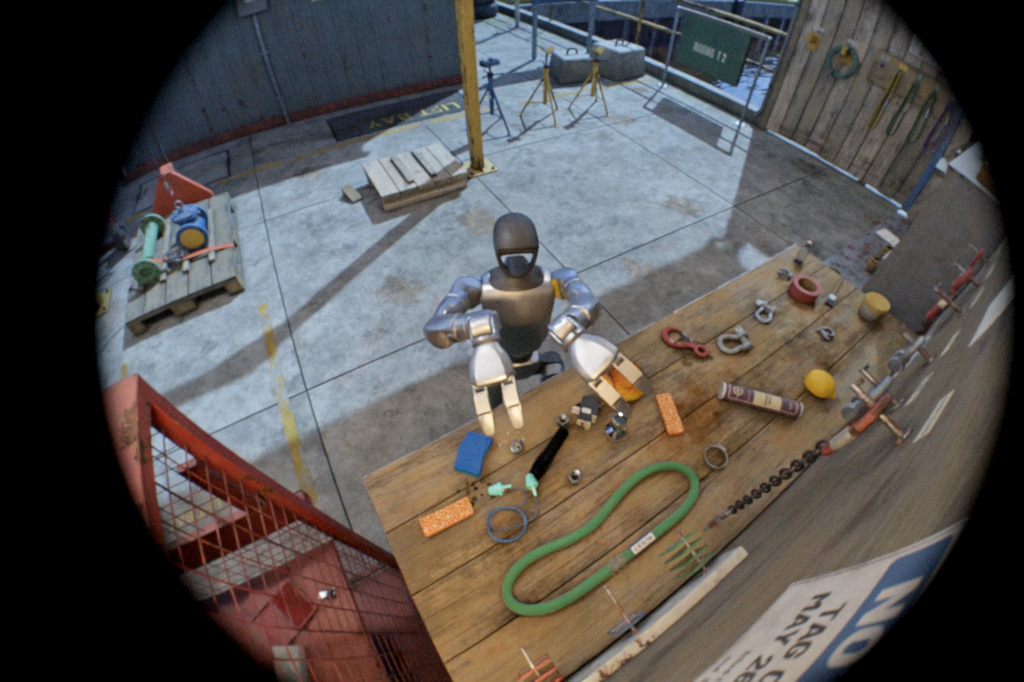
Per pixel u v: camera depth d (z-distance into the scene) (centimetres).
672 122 450.5
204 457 53.4
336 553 91.9
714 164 389.2
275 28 346.4
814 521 42.8
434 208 316.3
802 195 363.1
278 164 356.6
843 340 129.5
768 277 148.1
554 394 111.3
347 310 243.2
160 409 44.3
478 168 355.7
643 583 81.8
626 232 307.9
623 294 264.0
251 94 375.0
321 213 307.0
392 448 188.6
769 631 24.9
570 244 295.1
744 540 67.0
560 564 83.8
